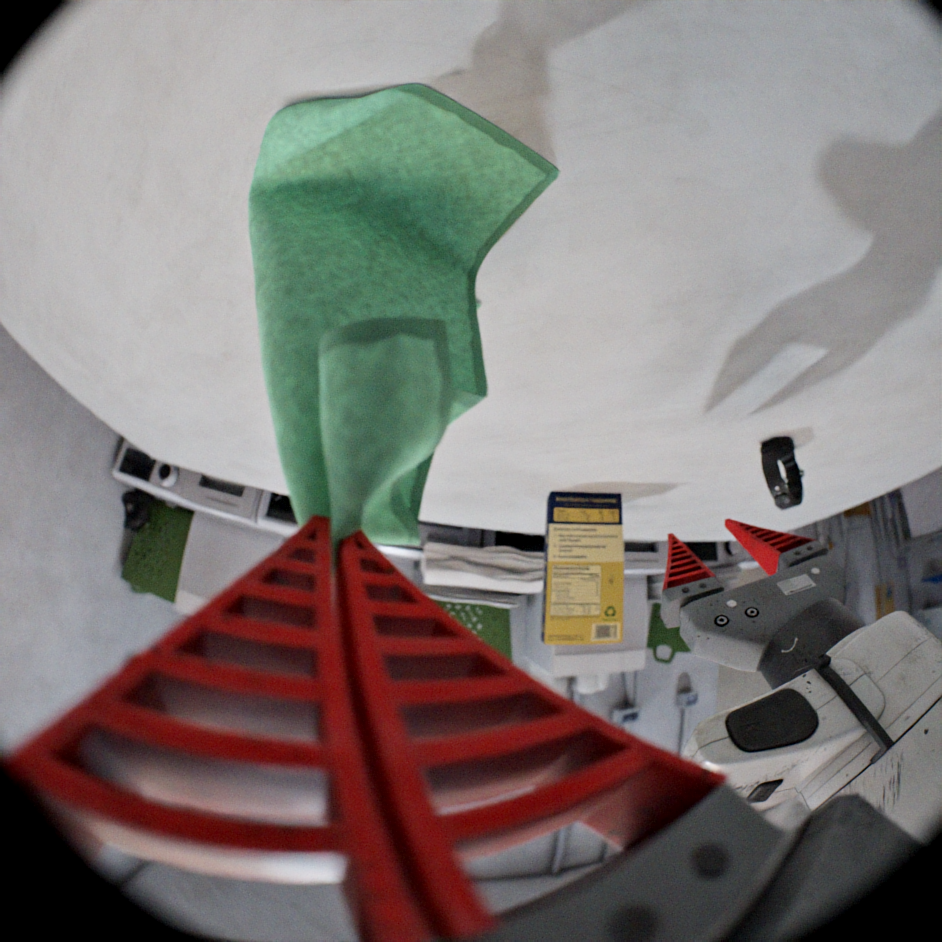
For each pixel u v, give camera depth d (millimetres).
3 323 151
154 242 135
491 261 166
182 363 255
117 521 704
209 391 301
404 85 87
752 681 1542
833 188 90
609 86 85
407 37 71
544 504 546
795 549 171
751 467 375
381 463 66
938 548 1832
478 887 654
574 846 872
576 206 134
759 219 119
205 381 283
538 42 73
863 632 69
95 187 86
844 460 344
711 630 138
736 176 104
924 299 113
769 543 191
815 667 70
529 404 286
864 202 87
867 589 1952
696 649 144
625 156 110
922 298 113
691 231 135
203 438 433
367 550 65
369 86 87
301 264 97
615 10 57
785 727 59
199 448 481
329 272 101
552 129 104
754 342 192
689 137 96
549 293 182
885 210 84
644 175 116
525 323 205
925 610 1680
